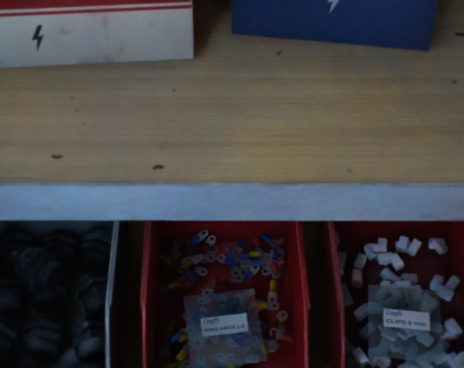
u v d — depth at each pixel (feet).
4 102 1.493
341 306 2.019
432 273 2.441
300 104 1.494
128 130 1.444
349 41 1.609
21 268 2.200
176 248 2.403
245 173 1.375
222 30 1.646
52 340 2.174
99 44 1.536
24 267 2.198
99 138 1.430
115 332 2.135
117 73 1.551
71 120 1.461
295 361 2.234
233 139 1.430
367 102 1.500
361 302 2.368
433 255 2.487
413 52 1.601
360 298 2.377
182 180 1.363
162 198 1.371
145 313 2.013
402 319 2.185
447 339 2.250
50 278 2.201
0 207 1.386
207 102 1.496
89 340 2.156
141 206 1.386
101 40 1.529
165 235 2.484
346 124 1.459
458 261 2.390
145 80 1.538
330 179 1.366
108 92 1.514
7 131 1.440
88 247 2.383
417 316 2.192
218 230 2.473
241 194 1.365
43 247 2.388
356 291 2.394
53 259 2.238
